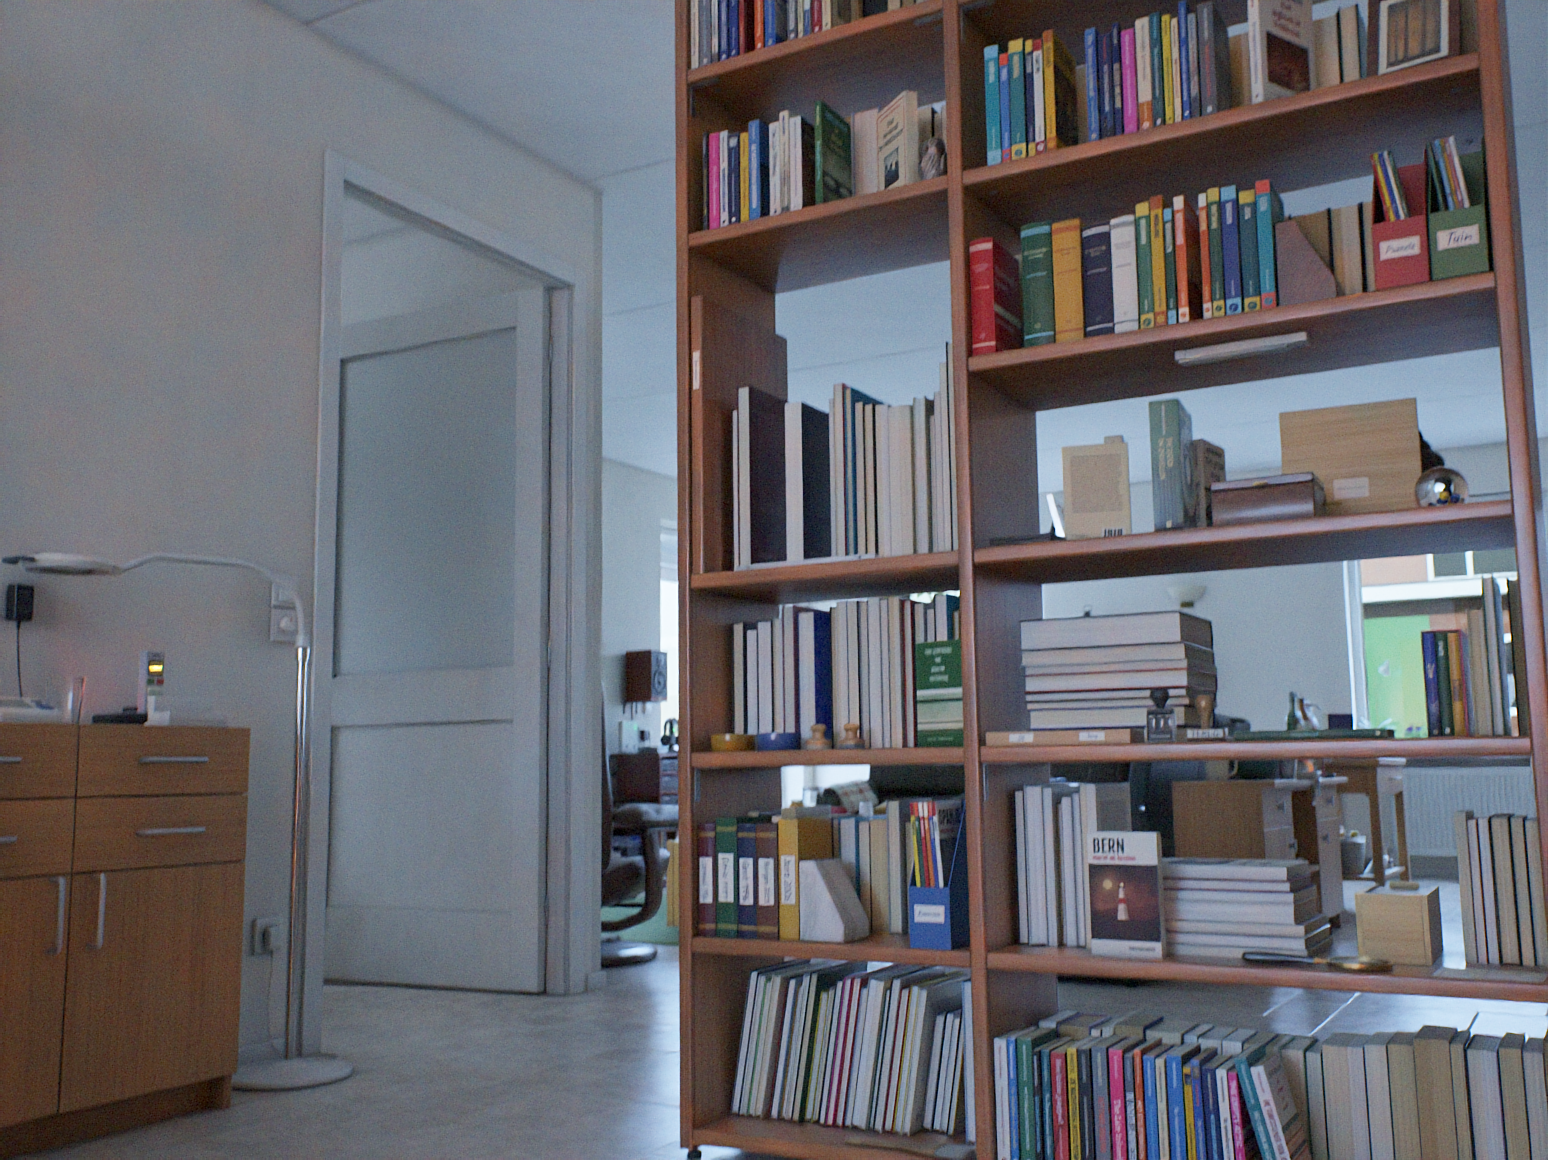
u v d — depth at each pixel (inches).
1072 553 91.98
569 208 190.93
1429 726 84.62
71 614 124.87
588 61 161.46
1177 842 199.89
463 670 189.26
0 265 121.82
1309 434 91.67
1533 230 217.11
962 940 95.00
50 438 124.44
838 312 249.83
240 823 121.94
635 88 167.86
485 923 183.29
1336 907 237.04
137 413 131.97
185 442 136.17
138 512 131.27
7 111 123.50
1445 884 332.39
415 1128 111.87
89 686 125.82
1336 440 90.95
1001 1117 90.79
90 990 109.23
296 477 147.38
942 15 101.40
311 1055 141.86
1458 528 83.47
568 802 181.49
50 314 125.36
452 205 171.03
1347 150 93.98
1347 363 96.18
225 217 142.23
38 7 126.80
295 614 145.47
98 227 130.05
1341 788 257.77
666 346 268.28
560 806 181.44
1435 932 87.06
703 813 105.14
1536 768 78.05
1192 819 199.23
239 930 121.09
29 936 105.44
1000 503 100.21
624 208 203.03
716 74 109.64
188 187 138.75
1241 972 84.40
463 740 188.71
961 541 95.60
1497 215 81.86
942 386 100.95
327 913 195.37
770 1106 104.51
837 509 104.04
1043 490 410.85
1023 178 97.43
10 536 120.70
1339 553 92.56
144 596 131.14
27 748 106.31
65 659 124.09
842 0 107.44
